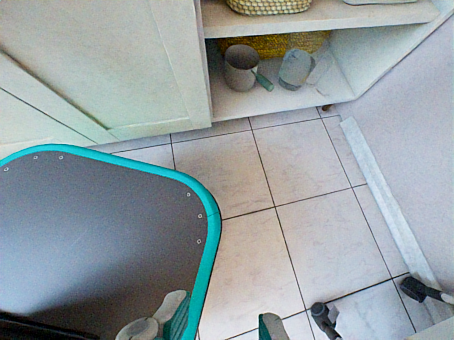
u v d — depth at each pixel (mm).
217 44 585
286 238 521
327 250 522
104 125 394
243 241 507
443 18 345
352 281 501
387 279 514
